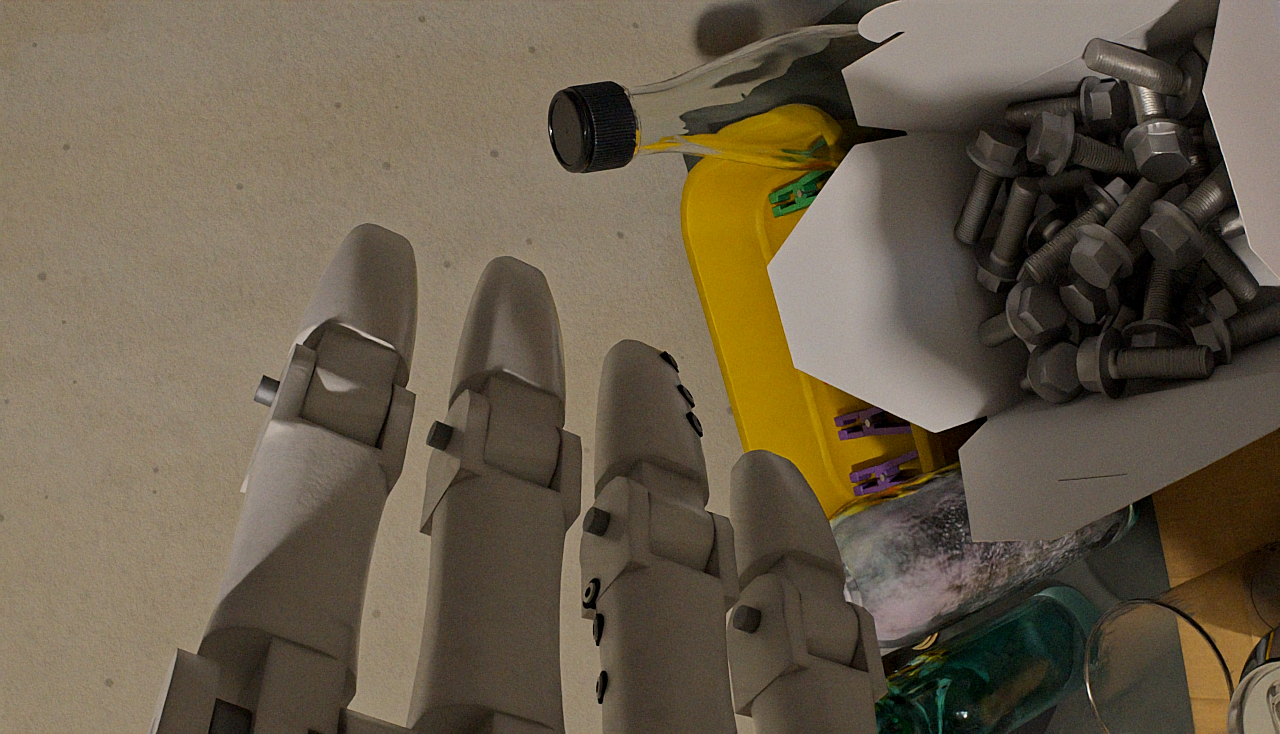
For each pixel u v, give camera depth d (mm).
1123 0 317
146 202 600
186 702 74
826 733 111
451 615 100
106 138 595
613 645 113
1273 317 349
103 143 594
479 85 696
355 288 126
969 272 455
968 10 328
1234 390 323
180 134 614
